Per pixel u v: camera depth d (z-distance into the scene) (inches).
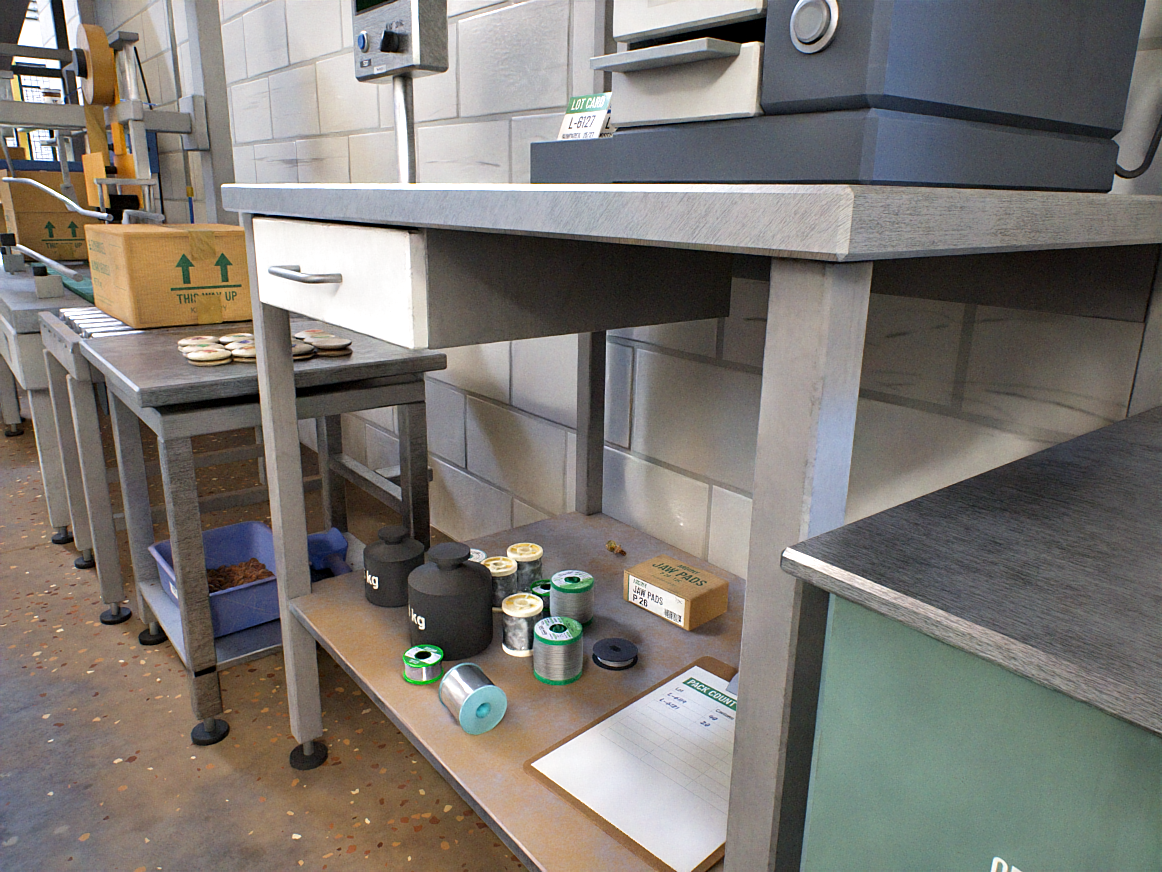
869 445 46.21
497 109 68.94
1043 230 20.00
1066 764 11.52
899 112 21.59
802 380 17.36
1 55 167.20
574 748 36.15
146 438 120.99
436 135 77.33
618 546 55.79
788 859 20.85
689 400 56.79
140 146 84.75
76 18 198.22
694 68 24.88
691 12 24.63
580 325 35.10
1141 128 33.87
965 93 22.93
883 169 21.37
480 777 34.51
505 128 68.57
